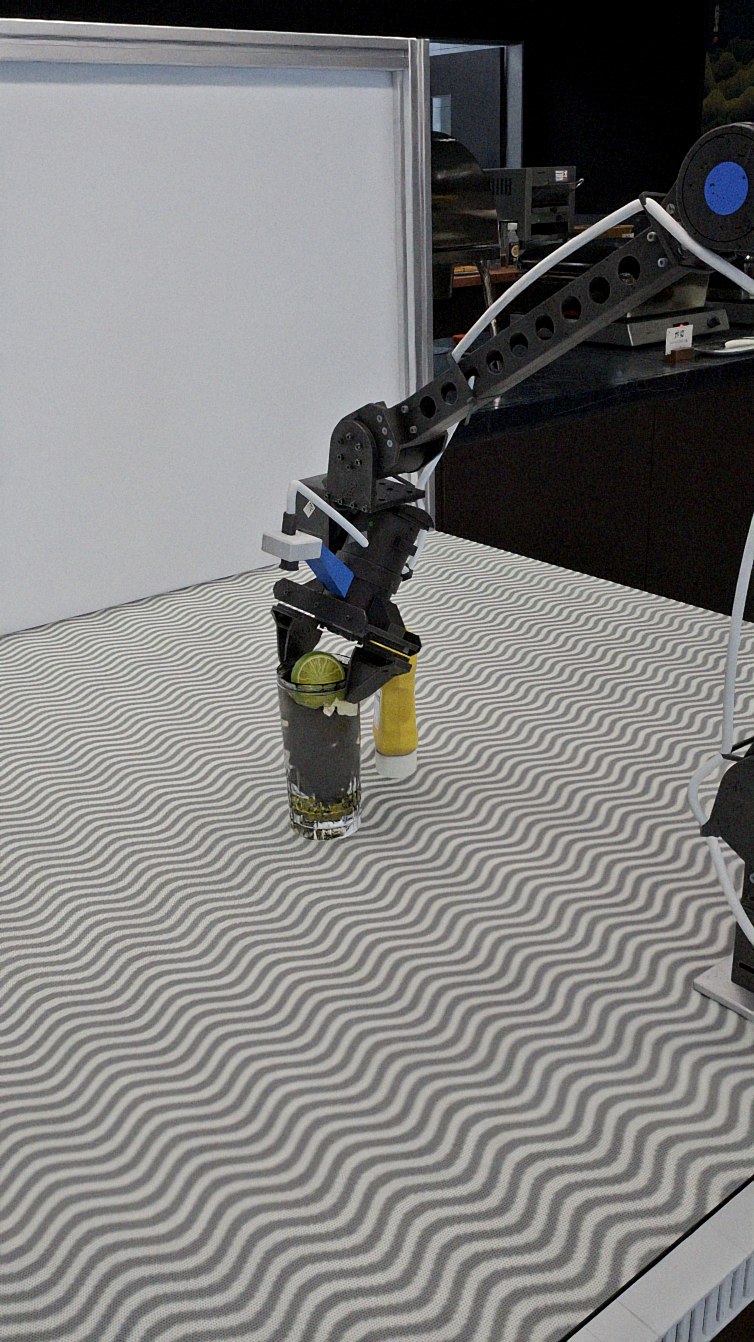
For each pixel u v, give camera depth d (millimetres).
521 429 2276
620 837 1093
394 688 1159
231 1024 870
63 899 1027
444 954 939
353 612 1019
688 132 7950
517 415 2247
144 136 1555
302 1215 709
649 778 1195
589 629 1579
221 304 1694
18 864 1081
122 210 1564
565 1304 649
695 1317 660
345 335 1845
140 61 1485
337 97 1720
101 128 1517
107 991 909
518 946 946
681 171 725
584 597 1695
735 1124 765
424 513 1057
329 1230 699
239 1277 671
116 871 1066
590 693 1390
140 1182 736
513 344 925
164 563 1753
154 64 1528
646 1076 808
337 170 1754
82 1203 722
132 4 6735
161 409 1681
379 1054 836
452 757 1251
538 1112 780
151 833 1125
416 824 1126
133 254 1591
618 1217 701
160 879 1051
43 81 1456
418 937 961
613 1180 726
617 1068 816
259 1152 756
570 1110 781
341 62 1663
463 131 9153
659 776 1199
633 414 2465
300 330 1790
